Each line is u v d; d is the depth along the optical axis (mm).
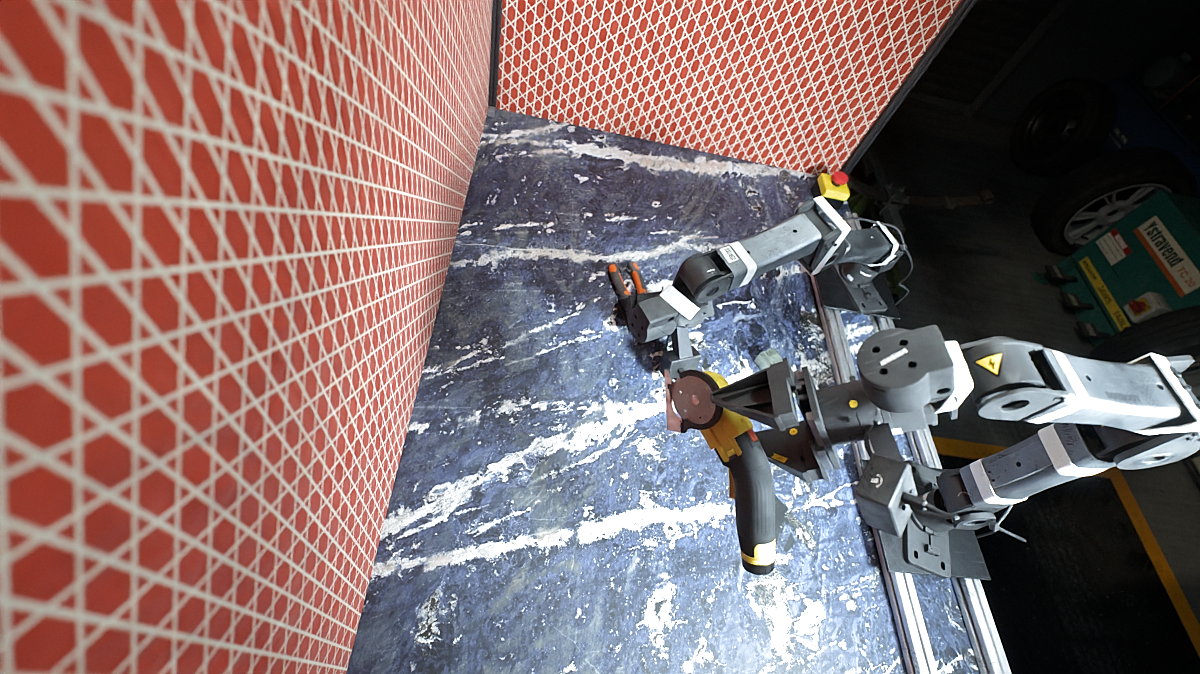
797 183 1444
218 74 242
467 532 791
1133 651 1844
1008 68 3510
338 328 454
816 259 912
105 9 177
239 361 297
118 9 182
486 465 852
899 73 1241
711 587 821
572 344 1011
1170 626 1926
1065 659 1778
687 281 849
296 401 386
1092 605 1907
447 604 736
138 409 221
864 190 2004
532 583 772
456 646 711
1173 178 2594
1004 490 736
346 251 447
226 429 294
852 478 979
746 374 1058
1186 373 2278
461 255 1072
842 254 942
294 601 444
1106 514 2140
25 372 167
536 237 1140
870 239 1057
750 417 566
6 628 174
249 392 314
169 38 208
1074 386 492
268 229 309
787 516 911
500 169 1232
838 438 550
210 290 260
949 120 3712
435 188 797
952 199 2057
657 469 909
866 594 866
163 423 239
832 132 1374
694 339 1078
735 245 857
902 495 474
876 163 2194
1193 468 2348
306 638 490
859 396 539
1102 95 3077
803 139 1394
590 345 1018
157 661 261
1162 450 565
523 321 1016
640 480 892
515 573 775
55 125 165
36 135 159
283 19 291
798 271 1253
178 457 254
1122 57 3484
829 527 916
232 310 282
